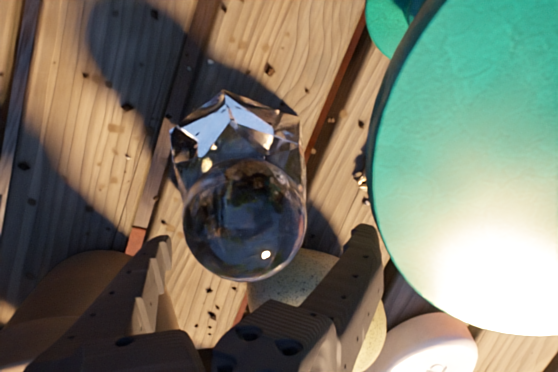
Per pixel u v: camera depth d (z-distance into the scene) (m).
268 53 0.268
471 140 0.119
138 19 0.255
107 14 0.253
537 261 0.137
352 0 0.260
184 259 0.320
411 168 0.120
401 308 0.353
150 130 0.279
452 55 0.109
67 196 0.294
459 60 0.110
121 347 0.132
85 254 0.301
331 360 0.142
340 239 0.324
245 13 0.258
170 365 0.125
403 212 0.126
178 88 0.838
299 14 0.261
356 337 0.159
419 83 0.111
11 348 0.218
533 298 0.142
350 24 0.266
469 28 0.107
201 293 0.332
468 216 0.128
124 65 0.264
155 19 0.256
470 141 0.119
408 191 0.123
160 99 0.274
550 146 0.122
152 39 0.260
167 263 0.200
